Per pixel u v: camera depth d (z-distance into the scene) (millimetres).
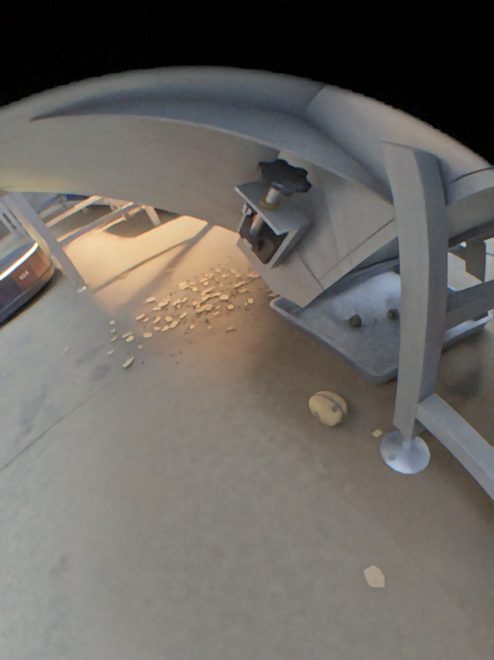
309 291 511
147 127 213
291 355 704
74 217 2151
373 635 485
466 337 581
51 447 847
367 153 164
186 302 900
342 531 550
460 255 481
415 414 433
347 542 542
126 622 618
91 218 1868
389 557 512
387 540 521
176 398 760
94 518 717
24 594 717
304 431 630
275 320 760
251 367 725
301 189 268
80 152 269
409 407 435
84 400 868
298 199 330
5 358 1178
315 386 657
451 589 463
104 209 1910
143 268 1095
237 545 599
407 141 102
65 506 758
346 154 183
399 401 448
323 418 593
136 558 653
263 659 526
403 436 509
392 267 702
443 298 266
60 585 692
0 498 853
